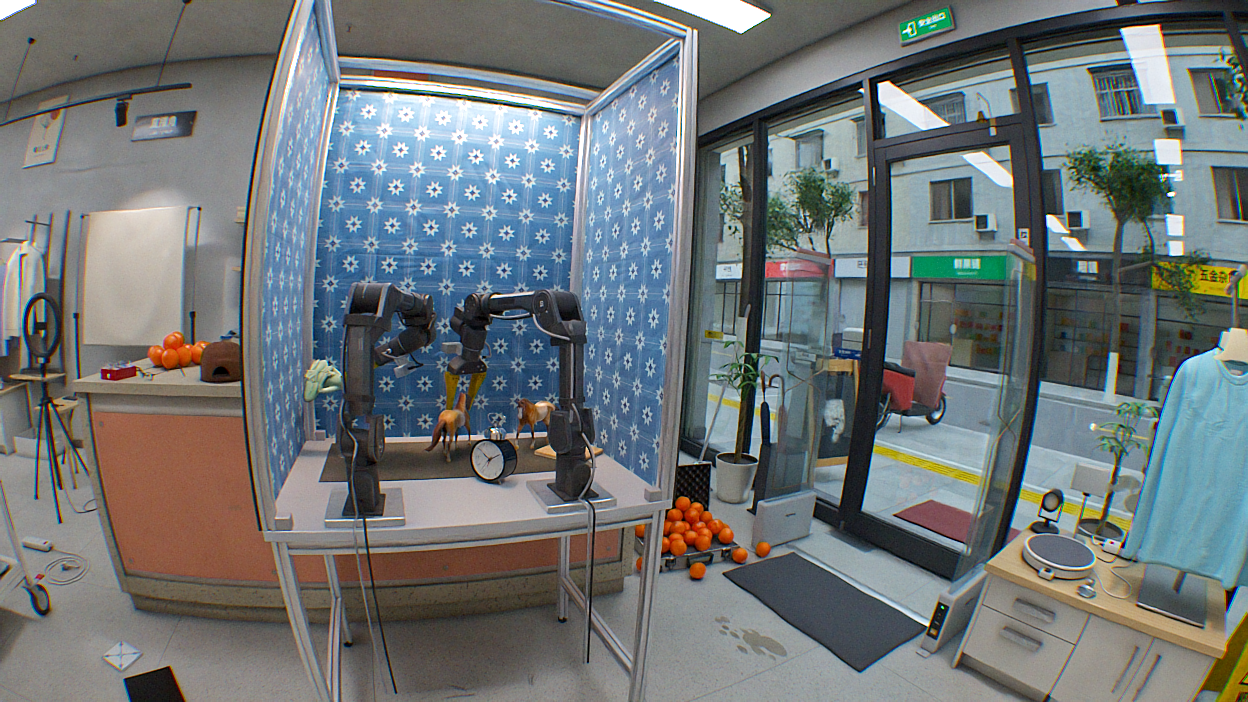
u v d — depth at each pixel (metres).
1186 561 0.577
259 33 2.179
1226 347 0.545
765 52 2.786
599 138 1.438
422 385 1.386
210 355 1.167
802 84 2.687
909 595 1.743
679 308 1.008
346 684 1.111
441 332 1.395
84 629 0.755
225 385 1.161
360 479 0.793
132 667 0.755
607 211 1.379
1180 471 0.663
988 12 1.445
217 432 1.177
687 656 1.467
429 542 0.846
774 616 1.698
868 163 2.312
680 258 0.996
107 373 0.980
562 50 2.992
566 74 3.390
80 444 2.093
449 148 1.332
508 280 1.468
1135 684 0.555
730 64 3.036
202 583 1.156
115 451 0.992
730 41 2.708
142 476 1.047
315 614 1.365
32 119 1.442
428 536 0.827
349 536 0.760
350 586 1.413
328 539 0.742
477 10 2.415
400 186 1.285
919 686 1.161
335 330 1.253
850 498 2.443
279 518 0.700
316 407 1.248
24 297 1.536
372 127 1.219
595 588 1.835
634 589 1.911
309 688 1.041
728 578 2.012
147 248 2.107
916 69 1.963
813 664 1.377
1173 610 0.566
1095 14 0.942
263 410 0.691
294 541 0.713
